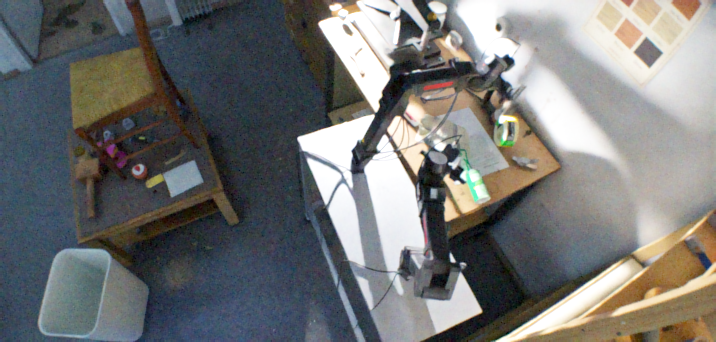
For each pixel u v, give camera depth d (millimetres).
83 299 1696
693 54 853
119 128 1919
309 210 2016
